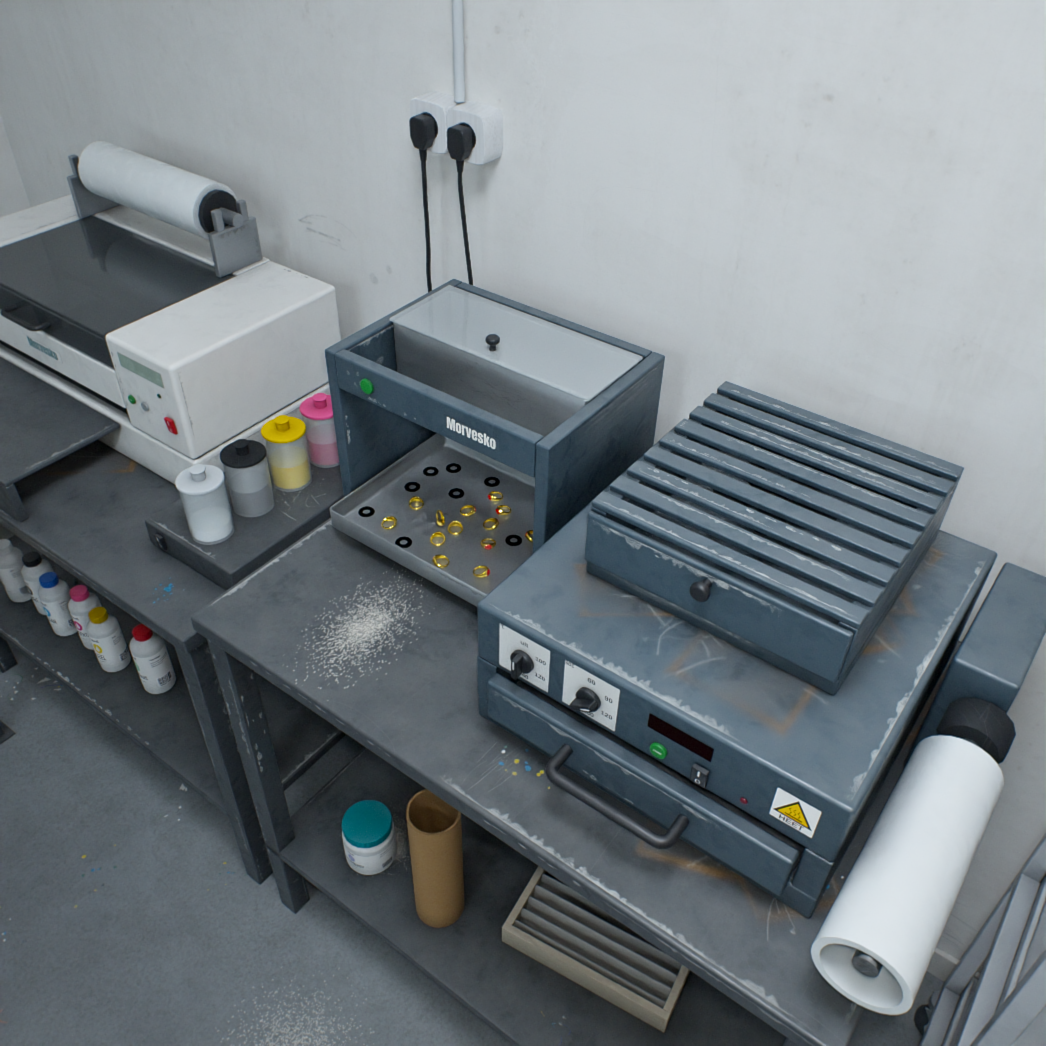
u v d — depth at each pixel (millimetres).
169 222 1735
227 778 1659
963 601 1101
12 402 1732
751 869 993
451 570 1371
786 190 1181
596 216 1369
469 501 1491
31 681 2275
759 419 1185
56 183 2219
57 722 2185
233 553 1484
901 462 1140
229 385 1589
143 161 1746
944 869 907
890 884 888
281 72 1598
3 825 1985
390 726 1200
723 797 995
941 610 1089
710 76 1165
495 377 1303
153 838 1966
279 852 1704
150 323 1581
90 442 1653
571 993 1526
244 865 1885
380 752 1189
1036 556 1235
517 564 1382
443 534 1418
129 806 2022
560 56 1272
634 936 1583
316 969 1769
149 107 1862
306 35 1522
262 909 1854
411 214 1587
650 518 1036
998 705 1031
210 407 1575
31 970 1761
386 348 1390
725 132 1190
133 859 1930
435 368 1369
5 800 2030
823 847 939
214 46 1663
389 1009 1717
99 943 1800
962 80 1007
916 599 1102
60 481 1694
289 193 1745
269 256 1878
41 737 2153
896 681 1008
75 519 1617
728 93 1162
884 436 1275
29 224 1867
